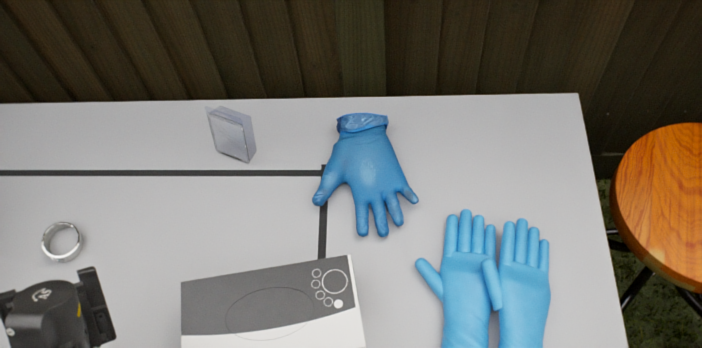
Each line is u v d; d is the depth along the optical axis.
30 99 1.526
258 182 1.037
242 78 1.465
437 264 0.943
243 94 1.520
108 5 1.271
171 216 1.014
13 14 1.296
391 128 1.075
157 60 1.407
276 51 1.384
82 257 0.987
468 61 1.408
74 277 0.970
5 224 1.027
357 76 1.421
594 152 1.739
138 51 1.388
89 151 1.091
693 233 1.135
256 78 1.457
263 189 1.029
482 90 1.511
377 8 1.239
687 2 1.263
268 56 1.403
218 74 1.454
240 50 1.377
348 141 1.011
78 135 1.110
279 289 0.850
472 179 1.014
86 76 1.454
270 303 0.840
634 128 1.642
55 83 1.473
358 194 0.988
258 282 0.857
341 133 1.034
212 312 0.839
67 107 1.145
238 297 0.848
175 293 0.946
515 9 1.273
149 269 0.969
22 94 1.511
